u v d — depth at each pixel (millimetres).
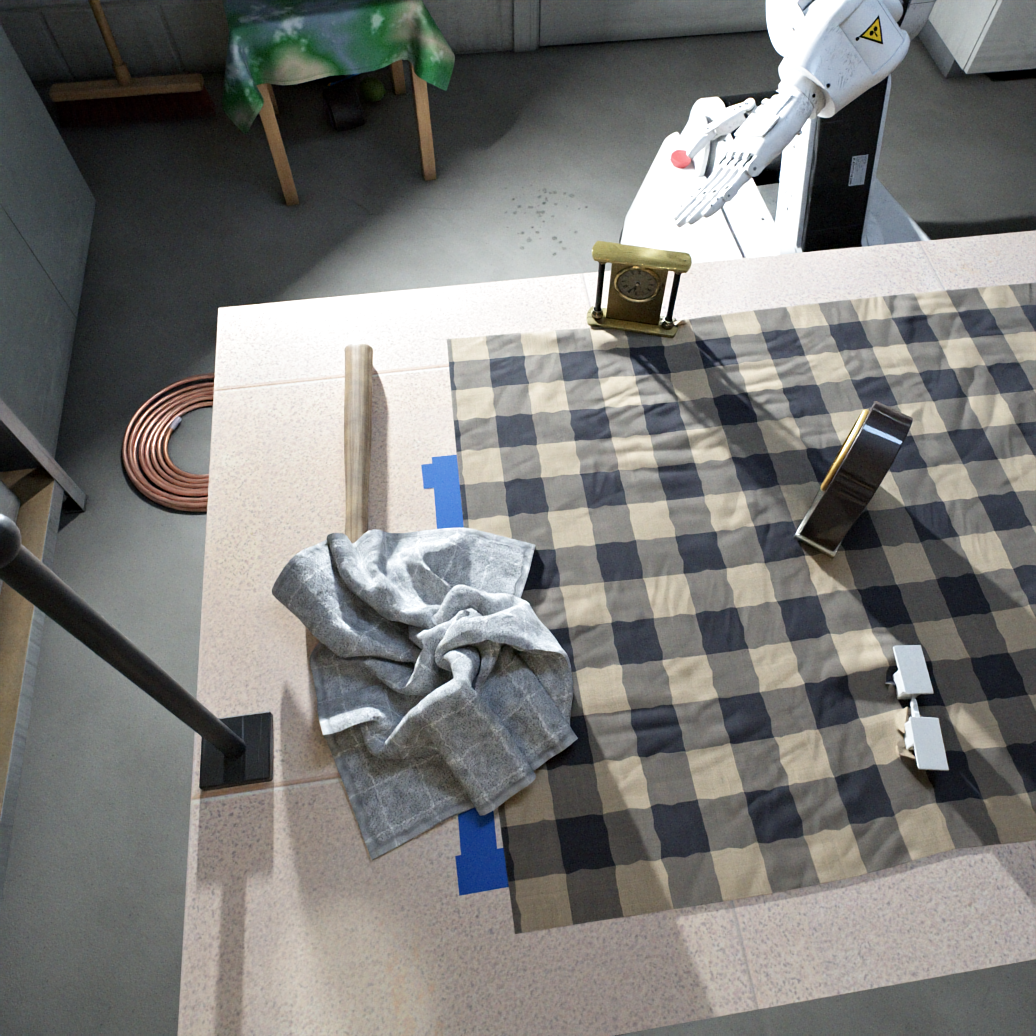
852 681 790
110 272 1987
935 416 951
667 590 836
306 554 794
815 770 750
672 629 815
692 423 938
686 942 680
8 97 1643
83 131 2242
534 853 711
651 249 929
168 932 1296
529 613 781
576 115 2319
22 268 1615
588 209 2131
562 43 2470
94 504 1672
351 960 669
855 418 947
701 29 2499
